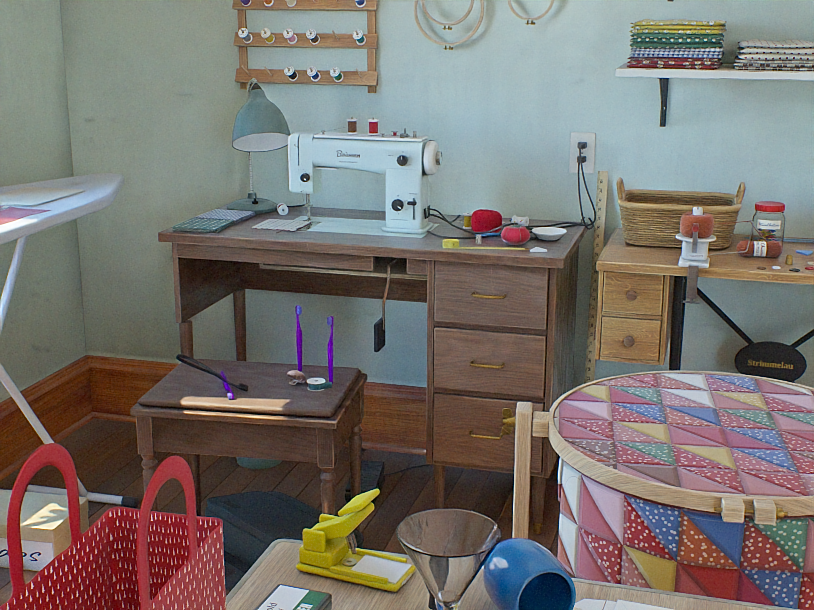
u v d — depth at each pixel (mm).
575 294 3260
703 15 3074
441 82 3311
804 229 3141
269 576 1343
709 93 3119
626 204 2957
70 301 3755
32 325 3559
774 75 2820
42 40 3501
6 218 2675
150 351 3803
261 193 3552
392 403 3588
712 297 3255
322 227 3174
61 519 2883
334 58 3380
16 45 3378
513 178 3324
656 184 3218
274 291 3624
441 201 3401
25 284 3508
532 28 3204
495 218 3073
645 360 2886
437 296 2956
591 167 3250
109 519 987
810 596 1429
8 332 3443
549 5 3146
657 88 3153
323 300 3586
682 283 2870
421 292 3410
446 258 2900
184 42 3496
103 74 3596
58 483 3380
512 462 3015
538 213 3330
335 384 2834
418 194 3073
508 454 3013
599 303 2881
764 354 3122
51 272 3638
